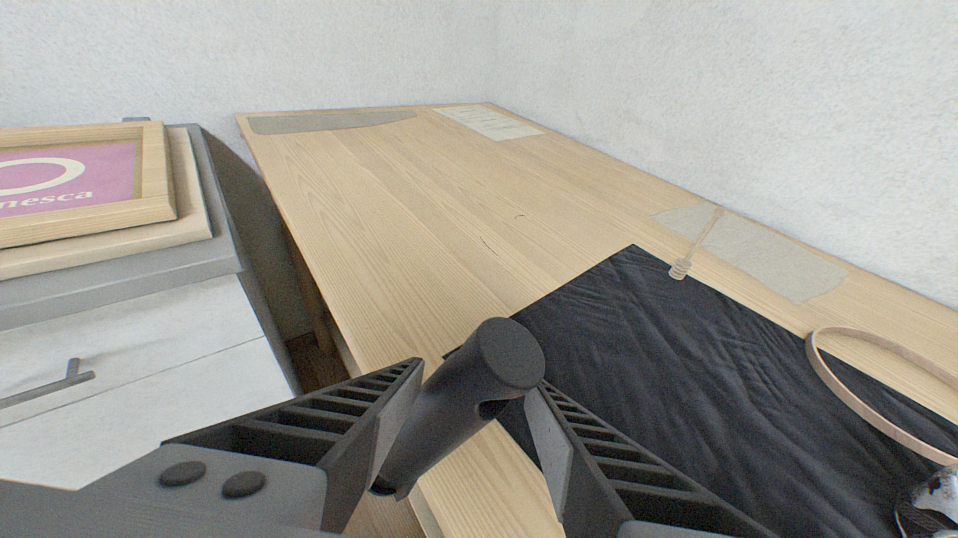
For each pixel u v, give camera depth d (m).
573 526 0.061
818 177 0.576
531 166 0.737
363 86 0.923
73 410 0.468
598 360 0.340
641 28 0.725
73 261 0.379
